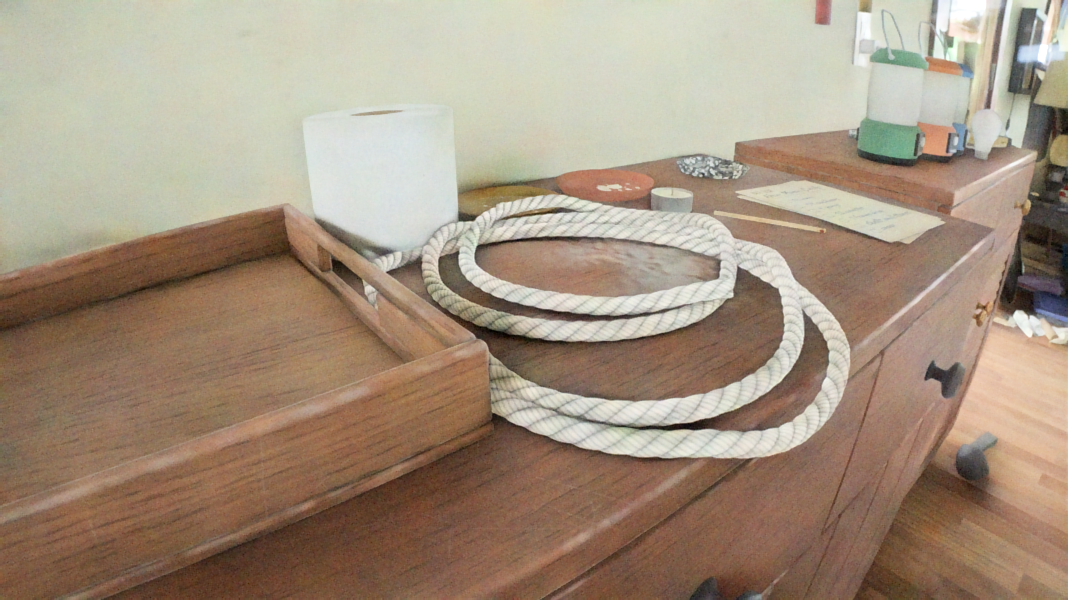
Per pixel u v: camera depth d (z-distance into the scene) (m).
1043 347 1.851
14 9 0.292
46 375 0.236
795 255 0.400
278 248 0.393
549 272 0.372
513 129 0.586
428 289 0.333
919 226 0.464
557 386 0.250
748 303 0.325
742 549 0.270
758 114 0.843
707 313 0.303
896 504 0.603
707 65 0.735
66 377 0.235
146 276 0.336
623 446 0.201
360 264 0.275
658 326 0.286
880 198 0.567
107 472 0.130
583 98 0.628
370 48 0.467
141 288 0.336
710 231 0.401
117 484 0.129
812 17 0.858
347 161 0.358
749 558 0.284
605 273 0.369
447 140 0.392
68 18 0.313
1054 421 1.425
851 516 0.429
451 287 0.351
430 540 0.169
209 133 0.409
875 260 0.391
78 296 0.308
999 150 0.972
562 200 0.468
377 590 0.150
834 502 0.366
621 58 0.641
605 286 0.350
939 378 0.421
